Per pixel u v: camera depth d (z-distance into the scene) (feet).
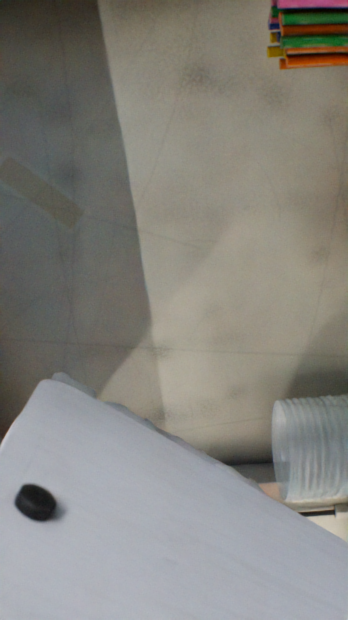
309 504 1.786
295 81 0.844
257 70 0.841
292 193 1.020
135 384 1.477
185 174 1.025
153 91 0.902
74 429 0.233
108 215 1.117
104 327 1.346
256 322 1.279
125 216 1.115
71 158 1.025
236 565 0.205
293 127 0.914
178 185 1.046
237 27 0.785
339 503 1.765
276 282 1.188
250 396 1.460
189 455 0.287
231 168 1.001
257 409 1.493
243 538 0.232
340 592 0.240
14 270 1.246
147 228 1.131
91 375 1.471
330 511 1.760
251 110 0.903
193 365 1.405
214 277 1.202
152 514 0.204
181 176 1.030
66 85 0.908
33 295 1.295
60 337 1.385
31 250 1.201
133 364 1.426
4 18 0.811
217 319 1.288
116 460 0.229
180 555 0.188
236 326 1.296
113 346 1.388
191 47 0.827
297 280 1.175
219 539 0.217
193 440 1.616
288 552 0.247
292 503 1.791
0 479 0.168
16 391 1.545
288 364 1.361
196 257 1.170
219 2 0.754
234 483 0.289
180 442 0.458
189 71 0.863
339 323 1.244
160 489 0.228
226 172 1.010
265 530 0.255
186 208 1.083
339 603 0.228
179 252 1.166
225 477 0.289
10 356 1.449
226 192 1.043
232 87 0.874
